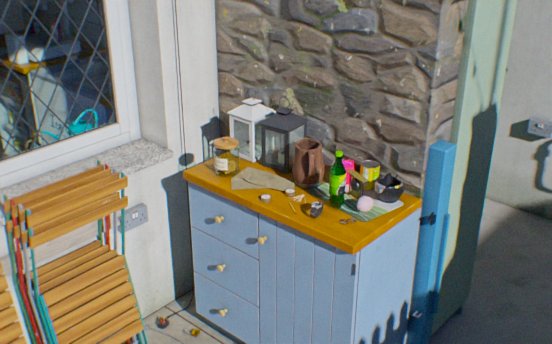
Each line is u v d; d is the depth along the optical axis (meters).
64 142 2.831
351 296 2.390
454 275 3.066
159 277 3.263
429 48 2.339
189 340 3.116
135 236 3.055
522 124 4.085
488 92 2.717
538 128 3.985
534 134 4.055
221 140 2.734
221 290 2.941
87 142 2.918
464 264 3.127
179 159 3.124
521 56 3.945
